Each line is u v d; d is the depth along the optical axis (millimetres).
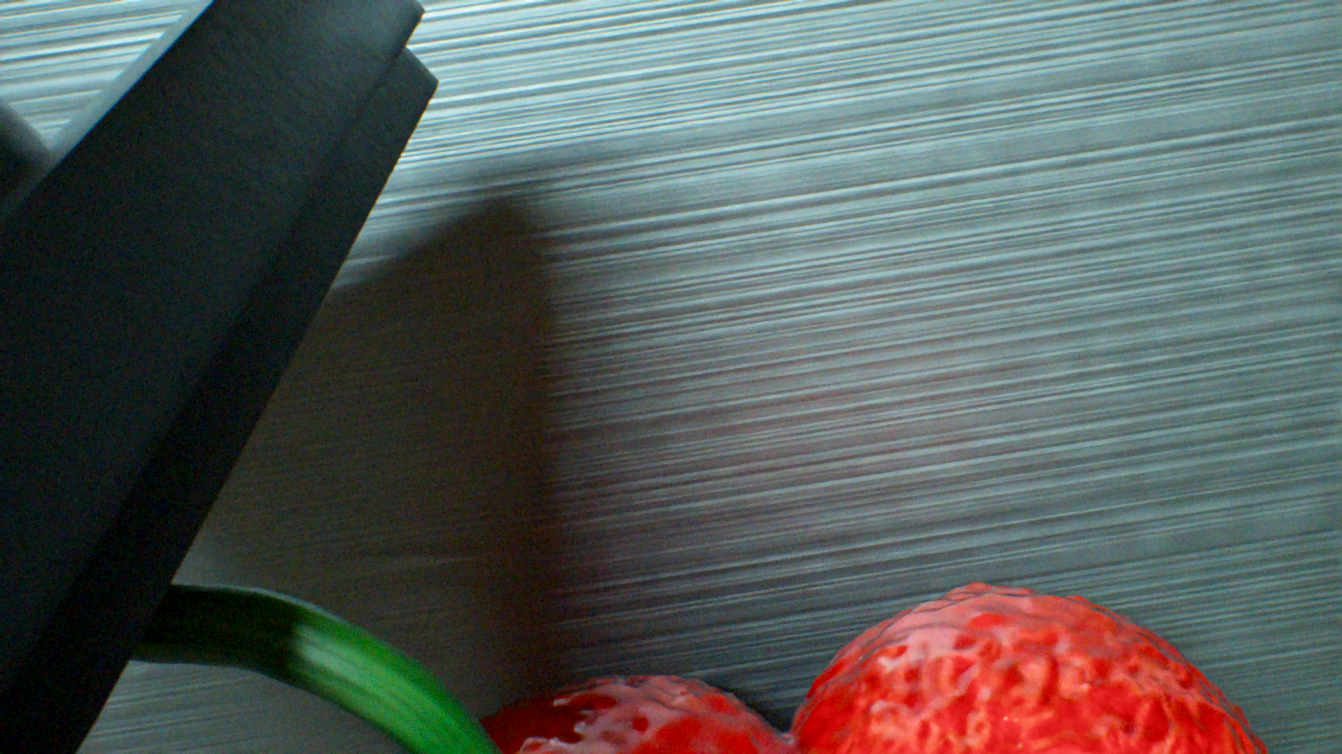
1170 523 93
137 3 80
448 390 87
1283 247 88
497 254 85
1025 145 85
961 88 84
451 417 88
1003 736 72
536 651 93
